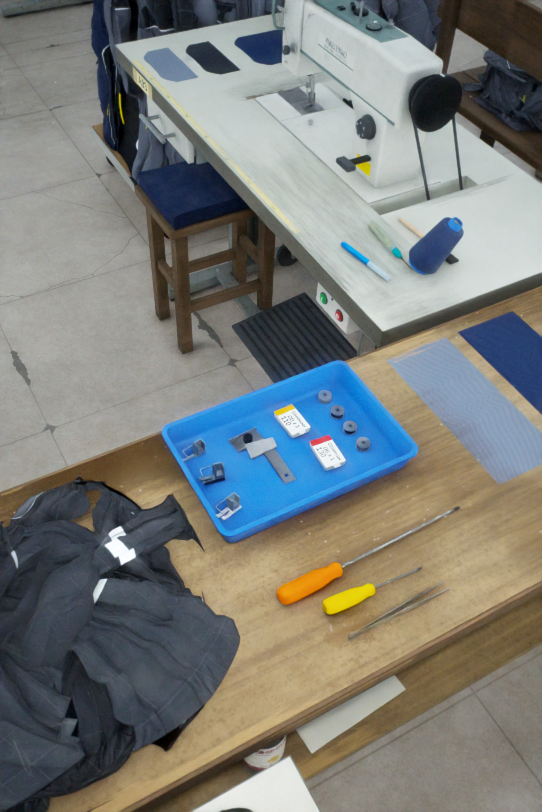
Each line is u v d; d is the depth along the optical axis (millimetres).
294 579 984
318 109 1815
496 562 1031
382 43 1454
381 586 1002
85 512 1056
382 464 1130
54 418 2159
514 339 1318
